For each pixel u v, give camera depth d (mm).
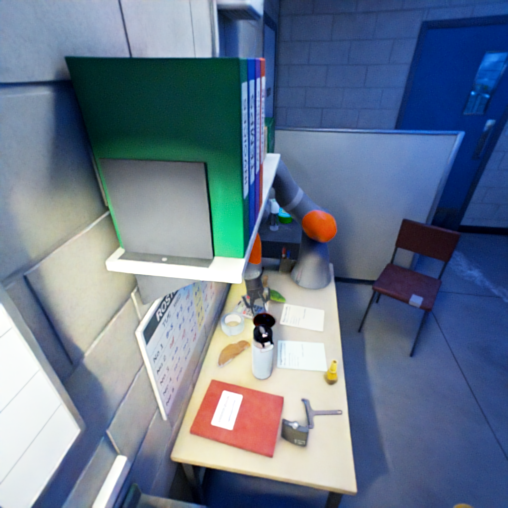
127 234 557
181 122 439
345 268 2801
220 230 531
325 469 958
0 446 374
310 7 2861
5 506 393
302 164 2338
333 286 1731
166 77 409
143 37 623
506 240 3645
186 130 444
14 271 385
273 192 2504
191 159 468
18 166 374
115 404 640
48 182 420
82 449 547
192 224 522
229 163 462
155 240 554
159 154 471
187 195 493
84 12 463
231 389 1166
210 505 1483
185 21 820
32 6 382
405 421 1821
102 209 545
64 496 516
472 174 3438
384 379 2058
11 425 385
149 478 849
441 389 1998
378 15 2819
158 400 842
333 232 1513
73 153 460
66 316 476
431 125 3235
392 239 2563
